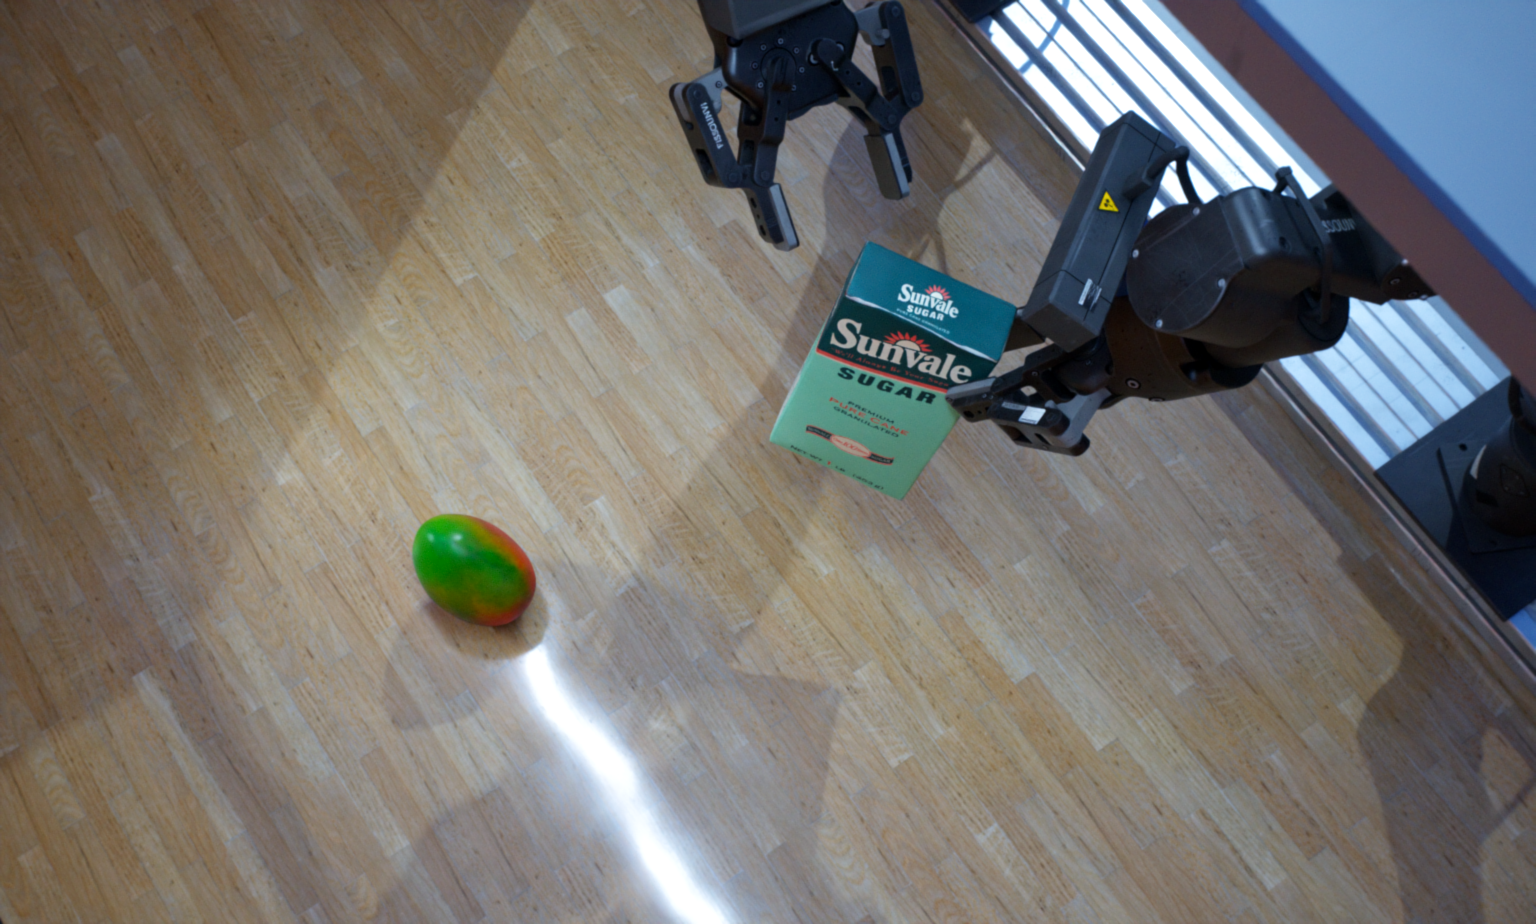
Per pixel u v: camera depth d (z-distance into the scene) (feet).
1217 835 3.773
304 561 4.016
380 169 4.439
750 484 4.098
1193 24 0.849
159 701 3.881
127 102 4.520
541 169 4.440
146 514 4.060
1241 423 4.166
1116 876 3.738
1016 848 3.761
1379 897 3.720
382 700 3.886
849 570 4.014
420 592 3.987
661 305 4.286
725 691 3.898
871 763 3.835
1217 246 2.584
